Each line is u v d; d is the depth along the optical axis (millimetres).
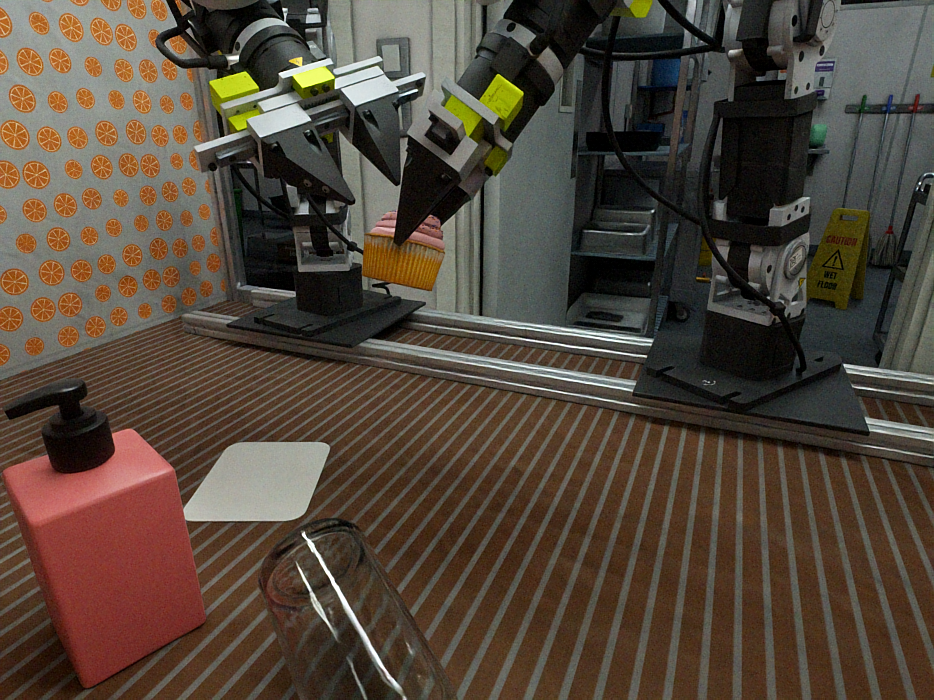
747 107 576
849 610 419
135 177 940
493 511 527
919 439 584
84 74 844
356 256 1647
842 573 453
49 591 336
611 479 573
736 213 635
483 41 405
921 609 419
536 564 464
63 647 394
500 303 1712
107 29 864
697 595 433
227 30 472
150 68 935
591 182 3318
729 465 595
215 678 371
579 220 3160
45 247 831
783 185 582
